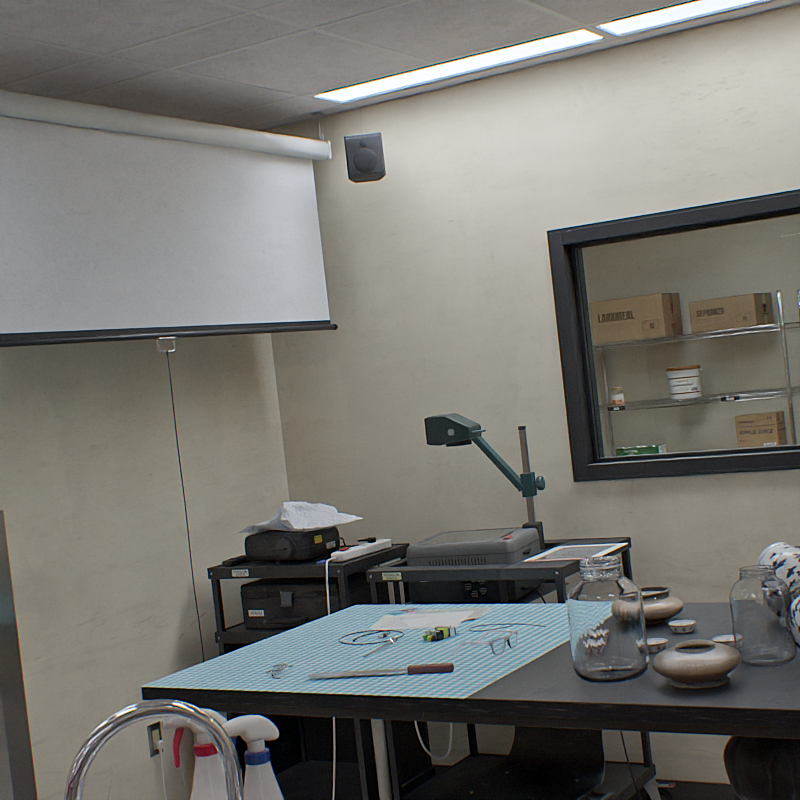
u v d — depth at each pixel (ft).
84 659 15.006
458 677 11.017
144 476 16.090
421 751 16.483
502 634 12.560
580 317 16.283
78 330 13.521
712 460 15.343
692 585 15.620
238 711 11.753
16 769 14.042
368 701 10.783
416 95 17.020
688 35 15.153
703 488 15.464
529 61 15.861
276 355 18.461
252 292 16.051
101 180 14.000
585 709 9.797
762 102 14.782
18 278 12.908
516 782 12.841
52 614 14.658
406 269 17.289
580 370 16.229
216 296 15.462
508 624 12.999
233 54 14.003
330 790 16.191
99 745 5.567
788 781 10.887
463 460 17.068
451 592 15.222
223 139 15.526
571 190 16.028
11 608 14.168
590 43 15.306
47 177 13.345
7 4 11.447
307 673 11.810
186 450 16.781
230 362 17.679
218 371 17.451
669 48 15.278
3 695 13.979
